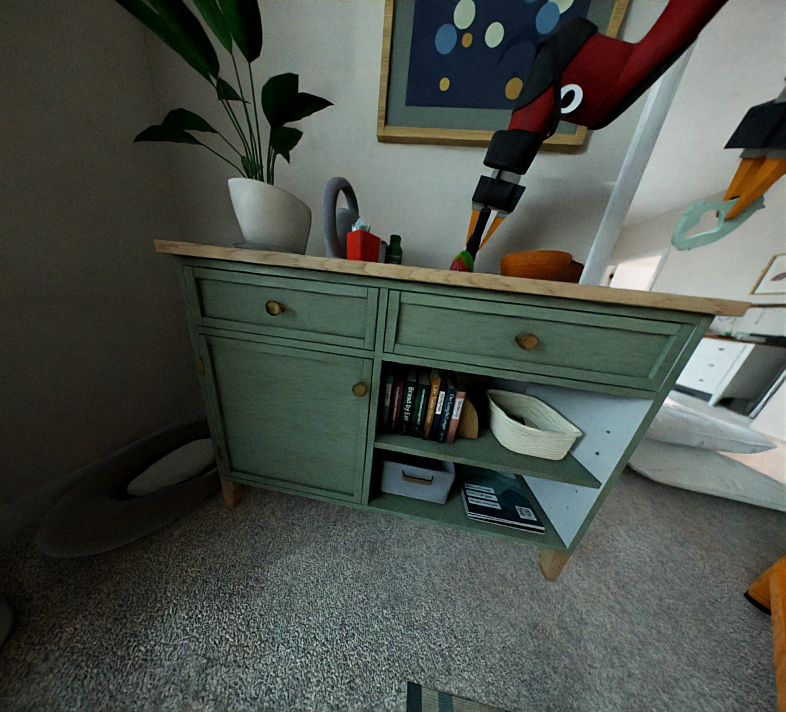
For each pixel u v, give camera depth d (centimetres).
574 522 44.2
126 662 32.4
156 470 56.4
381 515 59.1
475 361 35.1
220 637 35.7
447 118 51.5
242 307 38.4
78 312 50.8
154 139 36.2
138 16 28.3
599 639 40.7
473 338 34.7
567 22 27.6
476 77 48.6
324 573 45.4
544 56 29.7
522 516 49.3
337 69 52.4
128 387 61.9
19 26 39.2
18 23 39.1
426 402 43.7
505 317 33.0
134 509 45.3
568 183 53.3
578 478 40.1
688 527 66.9
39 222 44.0
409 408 44.4
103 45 48.9
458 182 56.2
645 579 51.4
